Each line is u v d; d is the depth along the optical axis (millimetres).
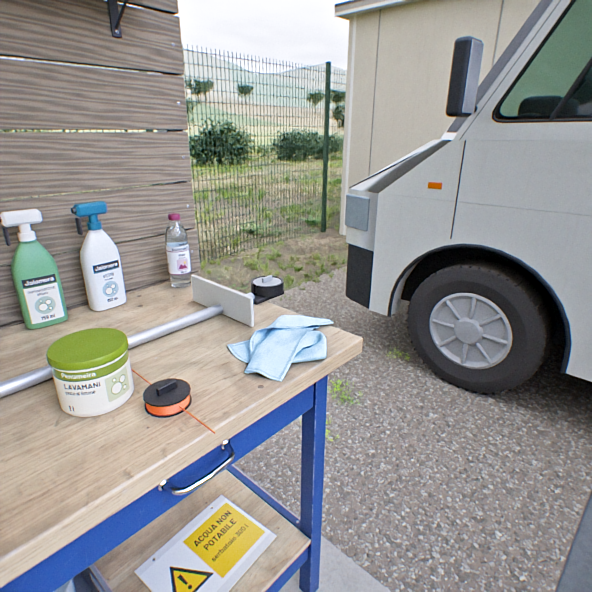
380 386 2208
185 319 955
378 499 1530
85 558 588
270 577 1018
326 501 1523
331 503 1514
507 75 1644
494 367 2021
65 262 1052
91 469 560
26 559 463
